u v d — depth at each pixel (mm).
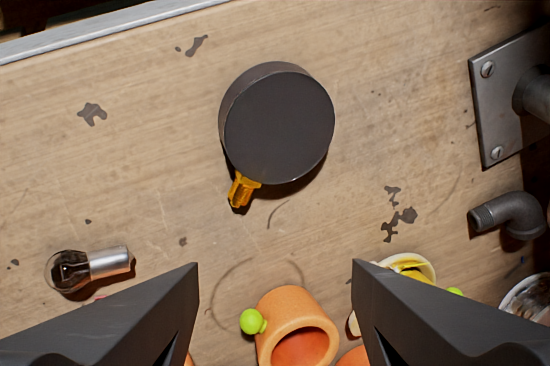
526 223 376
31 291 304
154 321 90
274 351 355
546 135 365
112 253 295
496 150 354
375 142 329
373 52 298
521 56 325
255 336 349
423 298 91
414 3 291
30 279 300
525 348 54
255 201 322
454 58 317
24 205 277
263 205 326
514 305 446
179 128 283
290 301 344
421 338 82
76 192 283
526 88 332
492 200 378
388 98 316
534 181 393
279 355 357
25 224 283
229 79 279
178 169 295
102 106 265
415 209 369
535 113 329
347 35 288
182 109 279
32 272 298
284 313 335
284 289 357
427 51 309
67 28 262
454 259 407
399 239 378
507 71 327
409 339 87
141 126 276
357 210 352
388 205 359
